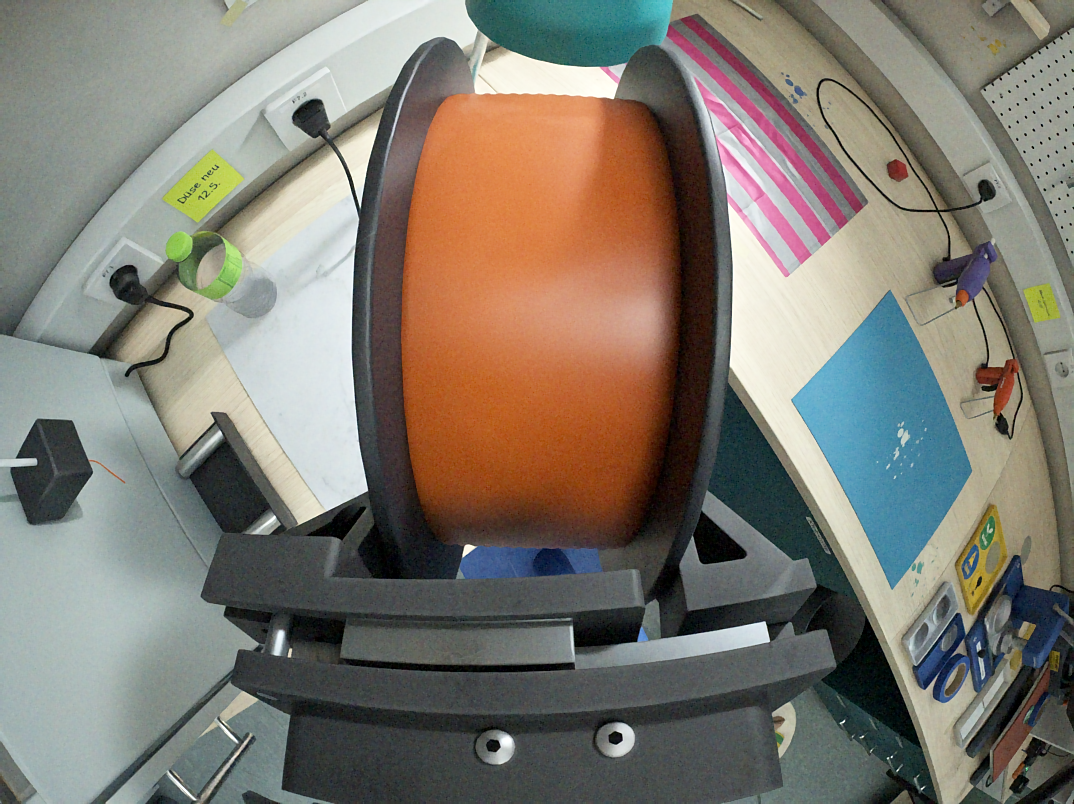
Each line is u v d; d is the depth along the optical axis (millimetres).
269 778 1311
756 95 639
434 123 107
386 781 56
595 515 123
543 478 113
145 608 306
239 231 556
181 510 459
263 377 549
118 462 387
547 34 189
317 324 559
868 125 665
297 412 551
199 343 544
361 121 579
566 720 63
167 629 317
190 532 451
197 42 275
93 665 204
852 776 1533
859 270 637
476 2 190
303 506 548
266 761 1317
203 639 355
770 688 63
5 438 220
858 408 621
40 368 307
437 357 100
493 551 1438
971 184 545
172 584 366
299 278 559
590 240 98
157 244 412
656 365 101
